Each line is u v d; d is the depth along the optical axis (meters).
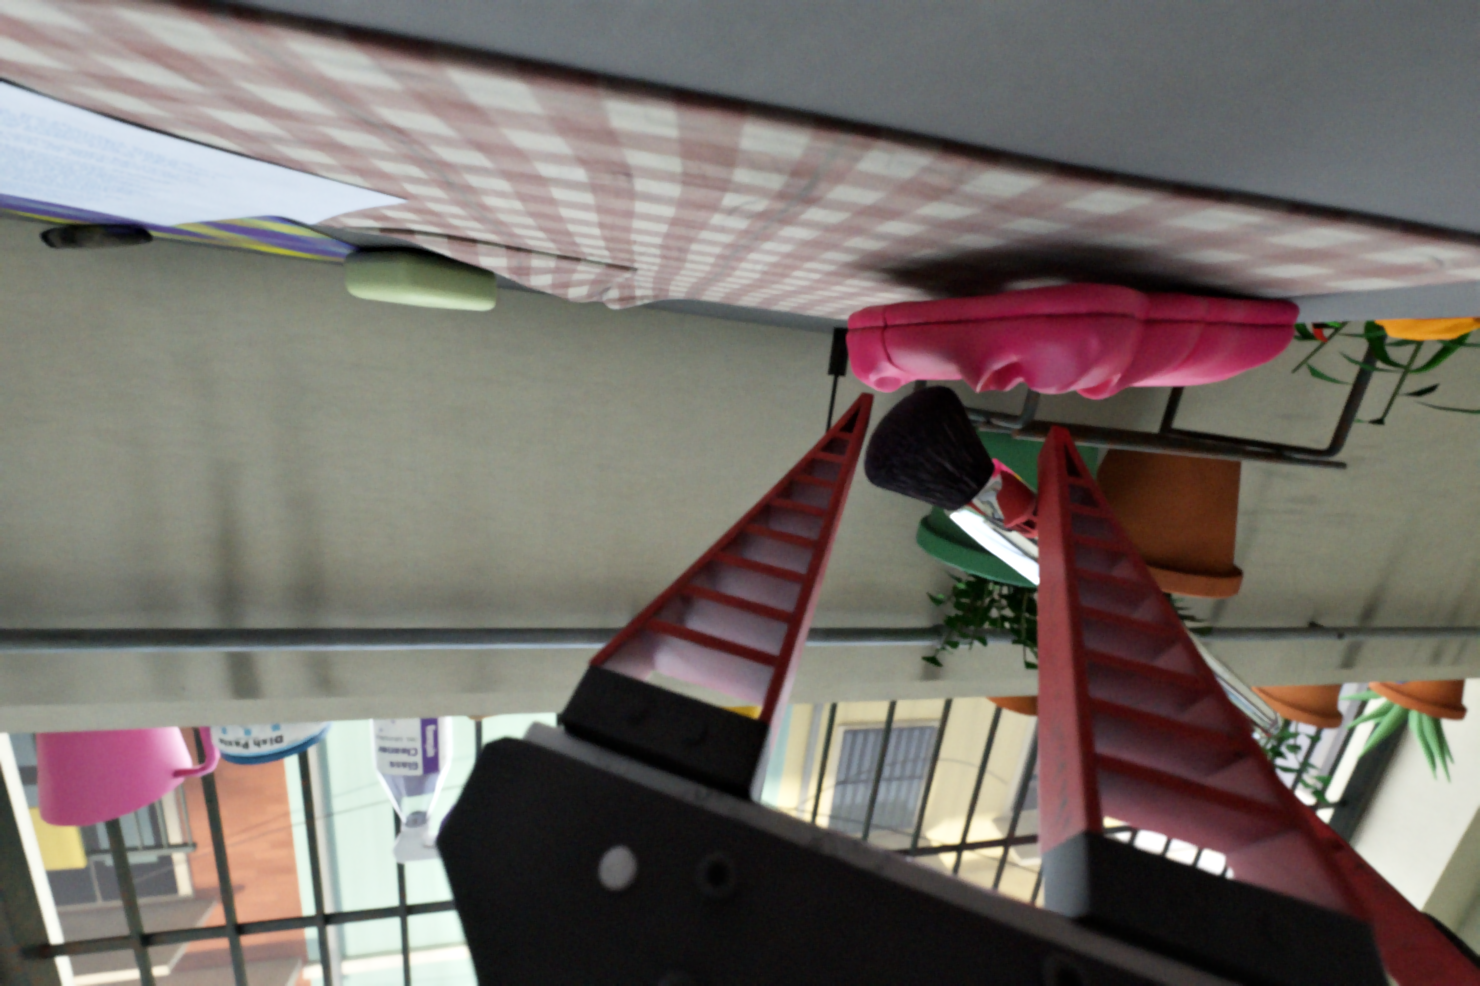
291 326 0.484
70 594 0.503
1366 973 0.078
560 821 0.090
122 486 0.489
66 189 0.239
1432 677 1.025
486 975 0.078
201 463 0.498
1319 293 0.154
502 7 0.069
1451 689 1.095
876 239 0.157
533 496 0.571
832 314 0.368
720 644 0.117
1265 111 0.071
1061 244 0.139
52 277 0.440
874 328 0.193
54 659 0.515
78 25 0.083
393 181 0.158
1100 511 0.143
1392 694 1.144
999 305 0.150
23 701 0.519
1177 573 0.531
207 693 0.553
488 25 0.073
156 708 0.547
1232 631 0.813
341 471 0.525
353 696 0.587
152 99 0.112
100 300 0.451
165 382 0.475
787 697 0.124
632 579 0.621
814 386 0.605
